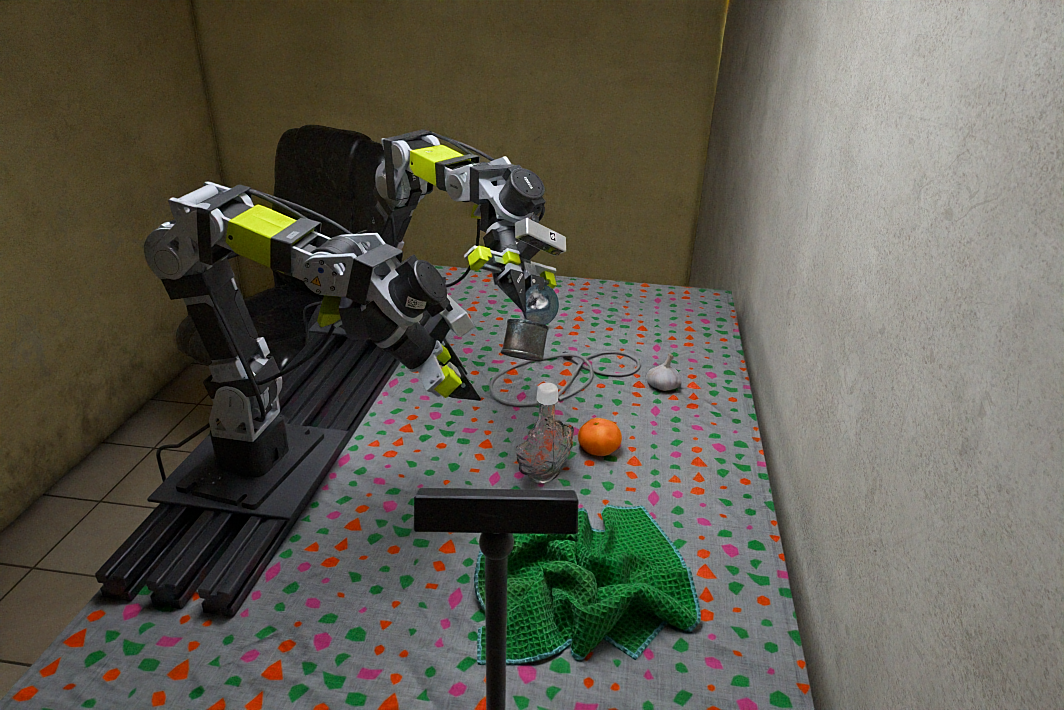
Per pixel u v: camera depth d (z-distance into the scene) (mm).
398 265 907
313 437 1109
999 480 559
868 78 967
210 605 872
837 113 1100
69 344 2470
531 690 800
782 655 849
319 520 1029
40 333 2341
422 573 947
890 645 732
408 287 854
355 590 919
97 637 847
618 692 801
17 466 2298
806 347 1155
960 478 620
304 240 876
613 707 785
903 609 709
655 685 810
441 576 943
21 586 2072
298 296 2607
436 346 932
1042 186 537
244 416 977
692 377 1406
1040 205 537
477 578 909
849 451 907
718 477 1137
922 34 794
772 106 1628
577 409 1297
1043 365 515
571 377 1381
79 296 2496
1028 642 503
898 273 800
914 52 812
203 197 878
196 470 1032
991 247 603
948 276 678
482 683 806
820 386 1058
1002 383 567
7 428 2246
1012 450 545
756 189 1736
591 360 1455
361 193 2336
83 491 2436
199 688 792
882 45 922
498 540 566
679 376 1346
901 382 764
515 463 1155
